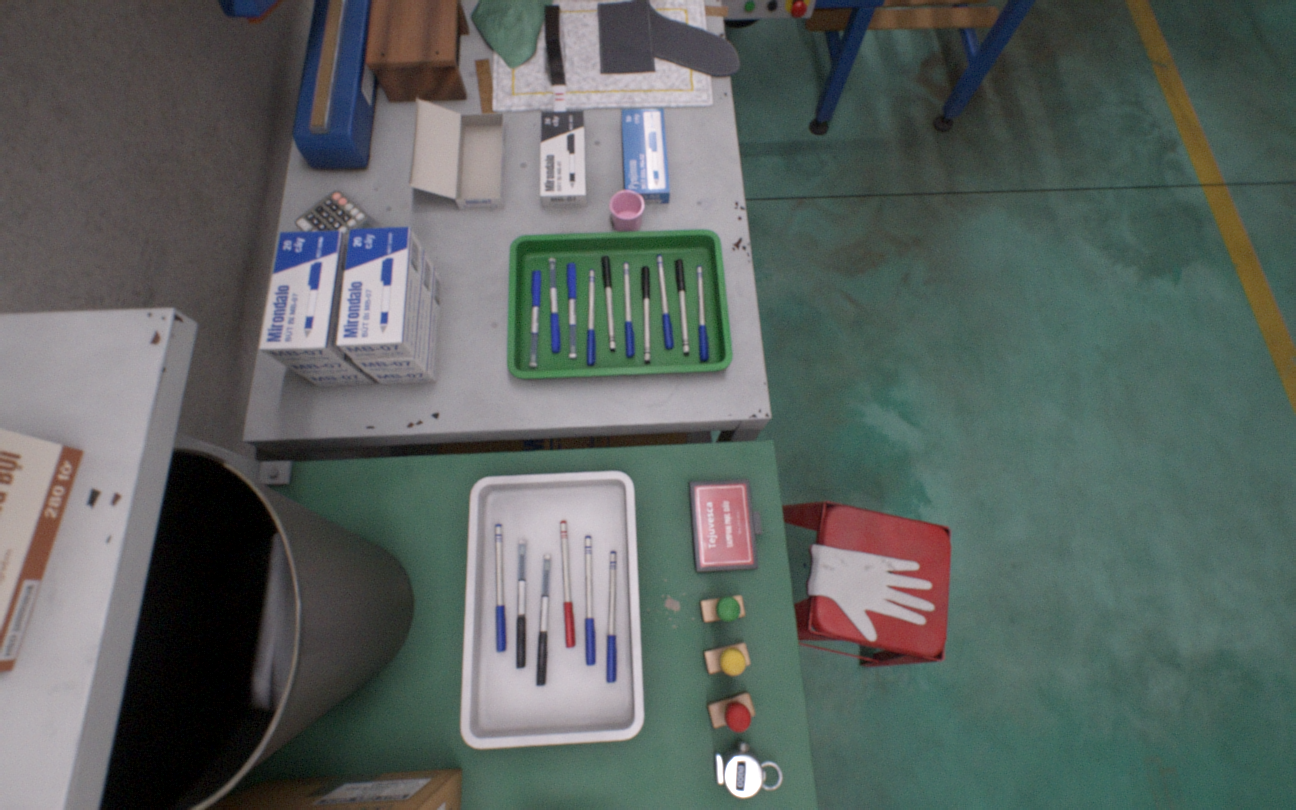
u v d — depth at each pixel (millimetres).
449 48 896
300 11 1038
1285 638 1472
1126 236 1833
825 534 1089
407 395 809
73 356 372
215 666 590
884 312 1735
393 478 773
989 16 1768
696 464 786
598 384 819
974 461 1599
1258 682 1440
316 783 640
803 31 2073
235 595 623
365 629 568
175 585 576
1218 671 1446
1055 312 1745
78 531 339
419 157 868
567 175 894
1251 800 1361
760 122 1944
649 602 731
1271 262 1813
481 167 928
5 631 312
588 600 718
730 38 2056
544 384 818
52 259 567
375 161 928
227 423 803
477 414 802
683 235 857
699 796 667
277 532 657
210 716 551
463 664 674
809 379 1665
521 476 742
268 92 932
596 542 748
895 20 1760
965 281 1772
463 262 875
